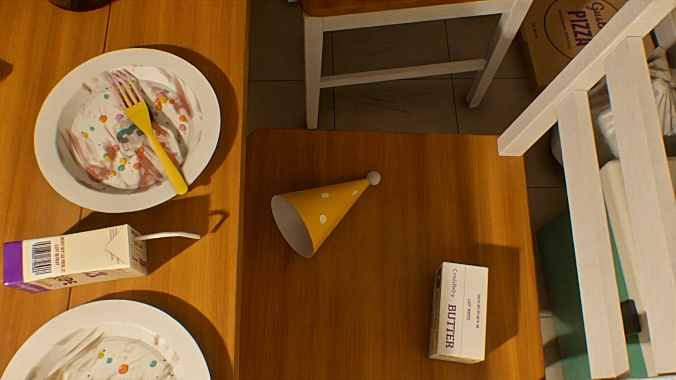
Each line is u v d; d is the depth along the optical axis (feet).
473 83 4.538
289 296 2.675
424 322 2.645
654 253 1.793
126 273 1.655
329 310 2.656
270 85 4.807
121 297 1.695
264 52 4.925
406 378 2.553
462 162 2.944
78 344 1.636
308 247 2.718
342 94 4.790
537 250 4.334
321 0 3.297
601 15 4.960
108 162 1.846
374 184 2.840
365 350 2.594
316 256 2.748
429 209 2.847
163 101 1.932
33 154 1.856
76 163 1.844
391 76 4.159
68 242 1.570
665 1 1.851
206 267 1.734
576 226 2.257
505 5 3.560
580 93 2.346
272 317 2.638
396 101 4.777
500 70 4.910
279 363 2.565
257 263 2.729
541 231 4.282
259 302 2.662
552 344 4.083
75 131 1.884
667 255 1.734
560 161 4.403
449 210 2.847
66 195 1.756
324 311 2.653
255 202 2.841
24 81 1.954
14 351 1.633
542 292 4.218
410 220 2.824
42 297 1.690
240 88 1.962
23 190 1.811
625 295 3.150
